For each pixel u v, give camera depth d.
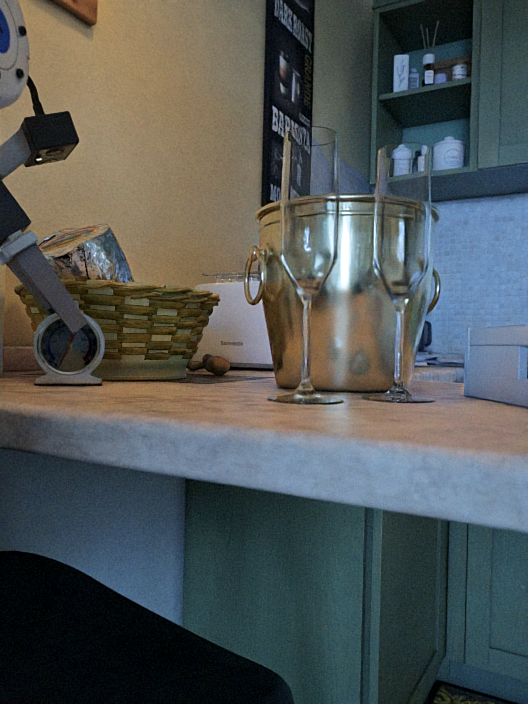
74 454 0.391
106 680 0.445
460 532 1.595
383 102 2.030
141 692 0.427
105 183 1.090
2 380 0.677
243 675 0.450
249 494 1.242
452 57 2.172
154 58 1.202
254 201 1.563
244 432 0.330
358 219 0.584
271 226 0.634
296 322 0.615
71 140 0.589
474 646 1.574
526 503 0.255
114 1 1.100
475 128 1.837
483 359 0.565
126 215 1.141
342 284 0.587
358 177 2.214
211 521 1.289
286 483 0.313
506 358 0.523
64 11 0.998
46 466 0.987
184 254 1.304
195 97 1.326
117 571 1.142
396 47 2.173
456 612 1.599
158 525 1.247
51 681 0.448
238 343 1.149
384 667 1.133
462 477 0.268
